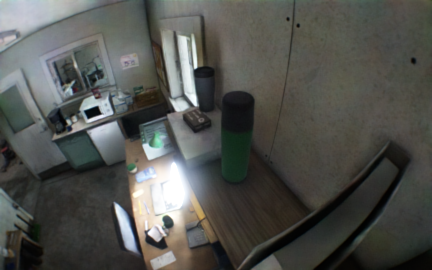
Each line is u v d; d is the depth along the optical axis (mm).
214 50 620
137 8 1949
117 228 982
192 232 1092
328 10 200
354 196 129
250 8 364
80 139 2109
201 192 460
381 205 116
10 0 300
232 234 358
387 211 176
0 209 958
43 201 1877
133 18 2005
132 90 2596
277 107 409
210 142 553
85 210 1893
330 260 98
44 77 1740
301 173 388
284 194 433
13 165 2428
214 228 373
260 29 366
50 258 1185
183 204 1316
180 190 1242
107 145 2365
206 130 604
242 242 339
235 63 520
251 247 327
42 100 1871
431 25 64
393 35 123
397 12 102
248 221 382
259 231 357
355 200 125
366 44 167
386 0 108
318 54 255
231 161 413
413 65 110
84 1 1116
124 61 2288
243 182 479
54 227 1571
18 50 1295
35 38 1389
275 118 429
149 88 2595
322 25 223
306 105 322
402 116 144
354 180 132
